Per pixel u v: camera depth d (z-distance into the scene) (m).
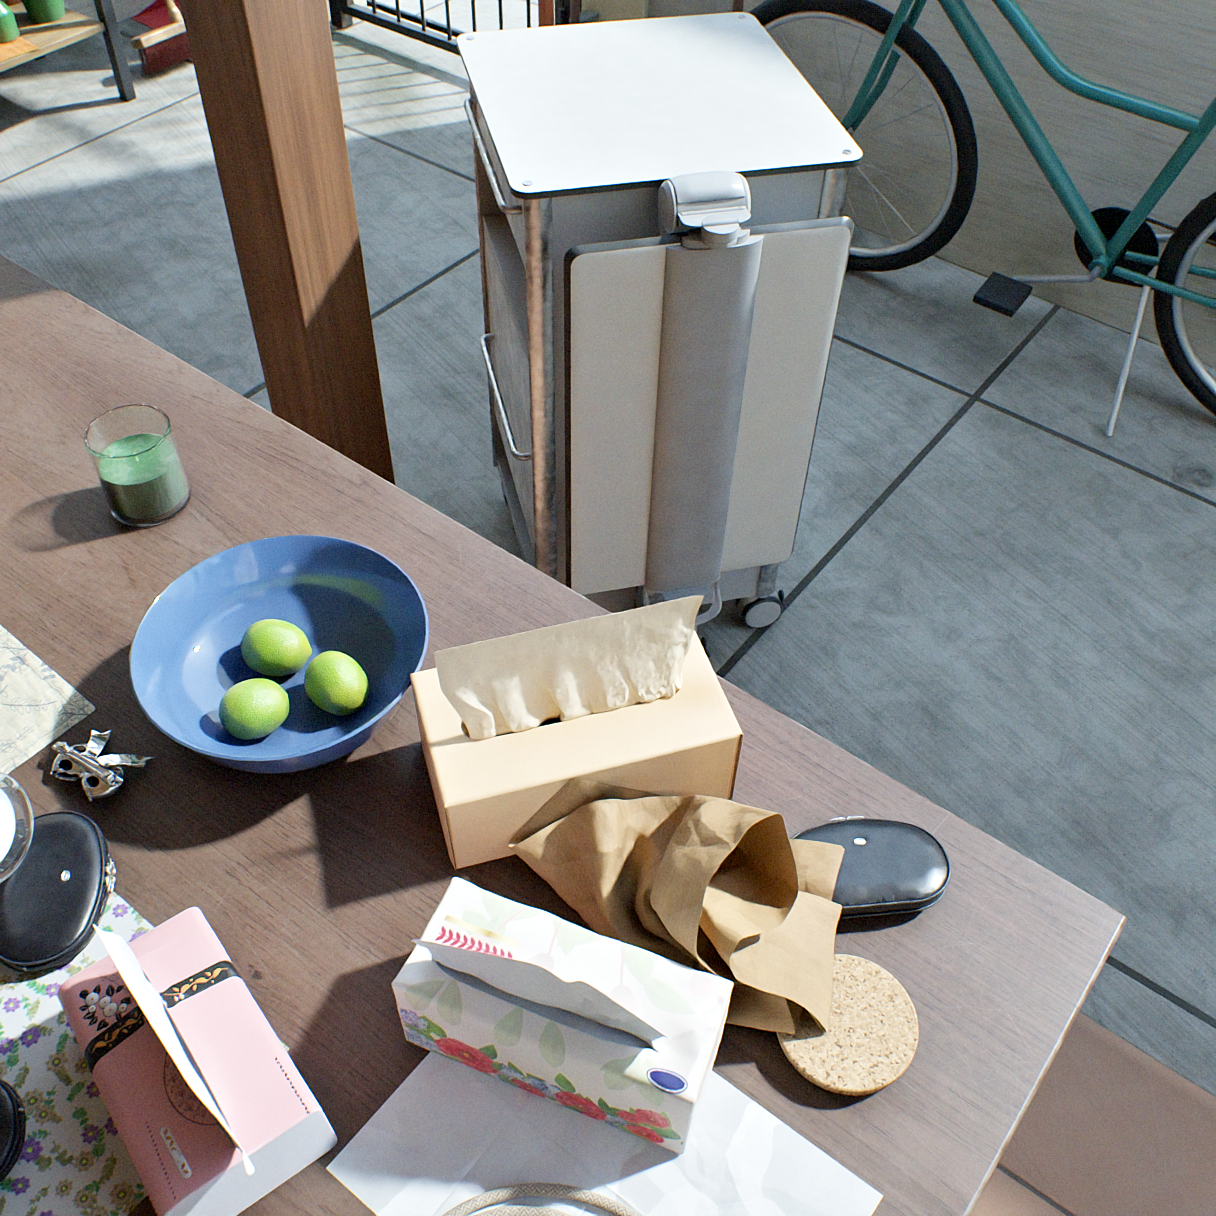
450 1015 0.764
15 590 1.113
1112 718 1.985
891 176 2.867
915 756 1.927
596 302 1.405
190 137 3.249
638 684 0.914
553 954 0.791
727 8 2.870
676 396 1.519
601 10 3.074
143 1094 0.738
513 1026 0.750
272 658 1.015
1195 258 2.531
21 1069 0.815
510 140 1.458
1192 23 2.267
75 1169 0.773
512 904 0.816
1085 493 2.358
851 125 2.629
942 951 0.892
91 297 2.733
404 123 3.324
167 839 0.941
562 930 0.803
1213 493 2.367
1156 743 1.953
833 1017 0.837
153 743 1.001
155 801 0.964
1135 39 2.348
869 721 1.972
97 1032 0.768
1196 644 2.098
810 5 2.402
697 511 1.678
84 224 2.942
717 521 1.707
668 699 0.930
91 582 1.122
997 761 1.923
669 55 1.631
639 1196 0.772
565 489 1.622
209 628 1.044
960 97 2.359
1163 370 2.635
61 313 1.410
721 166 1.426
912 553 2.235
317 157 1.475
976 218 2.794
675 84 1.571
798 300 1.472
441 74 3.534
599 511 1.656
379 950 0.883
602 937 0.801
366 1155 0.785
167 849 0.935
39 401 1.299
